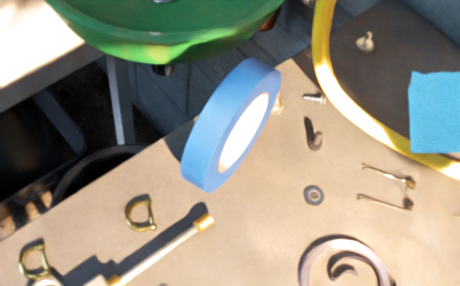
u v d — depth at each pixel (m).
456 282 0.569
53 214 0.571
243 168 0.615
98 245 0.559
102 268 0.548
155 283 0.545
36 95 1.668
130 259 0.555
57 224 0.566
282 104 0.653
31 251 0.546
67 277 0.541
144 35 0.586
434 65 0.710
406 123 0.662
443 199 0.616
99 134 1.680
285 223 0.587
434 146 0.586
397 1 0.761
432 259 0.580
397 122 0.662
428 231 0.596
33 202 1.557
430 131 0.587
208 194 0.597
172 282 0.547
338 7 0.870
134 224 0.569
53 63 1.070
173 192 0.595
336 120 0.656
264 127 0.643
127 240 0.565
